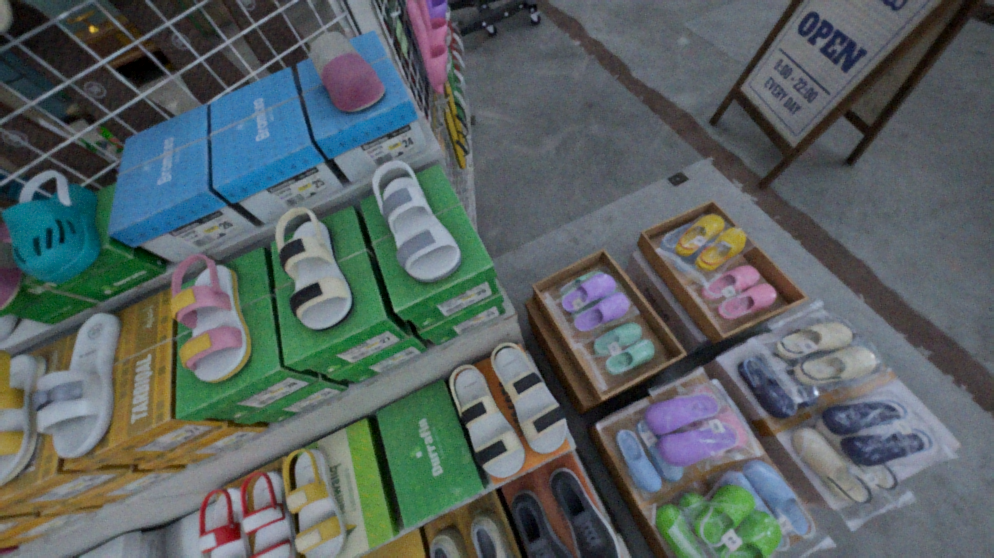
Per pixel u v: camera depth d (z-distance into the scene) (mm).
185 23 524
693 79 2015
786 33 1417
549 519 653
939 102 1664
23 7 424
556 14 2549
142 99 542
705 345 1271
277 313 454
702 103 1922
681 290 1193
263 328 436
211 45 558
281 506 614
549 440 591
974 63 1727
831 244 1454
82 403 398
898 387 977
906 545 1024
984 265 1317
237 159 443
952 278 1317
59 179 432
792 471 975
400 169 510
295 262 450
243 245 506
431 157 515
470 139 1935
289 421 551
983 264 1320
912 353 1233
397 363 553
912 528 1037
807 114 1387
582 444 1289
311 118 454
